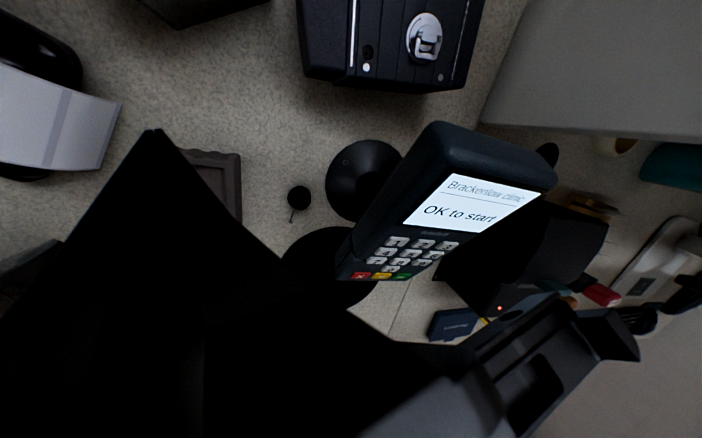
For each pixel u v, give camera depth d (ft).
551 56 0.674
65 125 0.475
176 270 0.174
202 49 0.589
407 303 1.272
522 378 0.171
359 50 0.513
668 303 2.513
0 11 0.421
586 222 0.860
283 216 0.847
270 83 0.661
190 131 0.657
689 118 0.434
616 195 1.385
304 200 0.754
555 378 0.166
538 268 0.865
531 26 0.740
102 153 0.572
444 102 0.831
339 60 0.519
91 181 0.643
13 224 0.636
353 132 0.786
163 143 0.179
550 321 0.186
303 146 0.761
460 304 1.423
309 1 0.464
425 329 1.434
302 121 0.727
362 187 0.783
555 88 0.655
